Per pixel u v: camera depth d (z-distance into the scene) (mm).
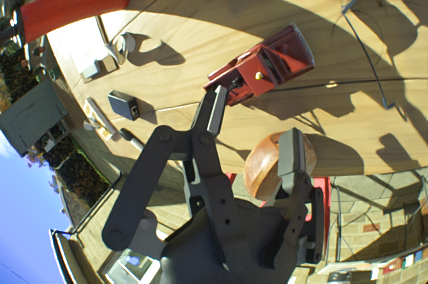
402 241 469
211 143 81
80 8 126
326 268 673
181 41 200
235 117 238
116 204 52
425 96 69
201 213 73
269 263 57
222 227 59
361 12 85
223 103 98
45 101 3042
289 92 178
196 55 204
